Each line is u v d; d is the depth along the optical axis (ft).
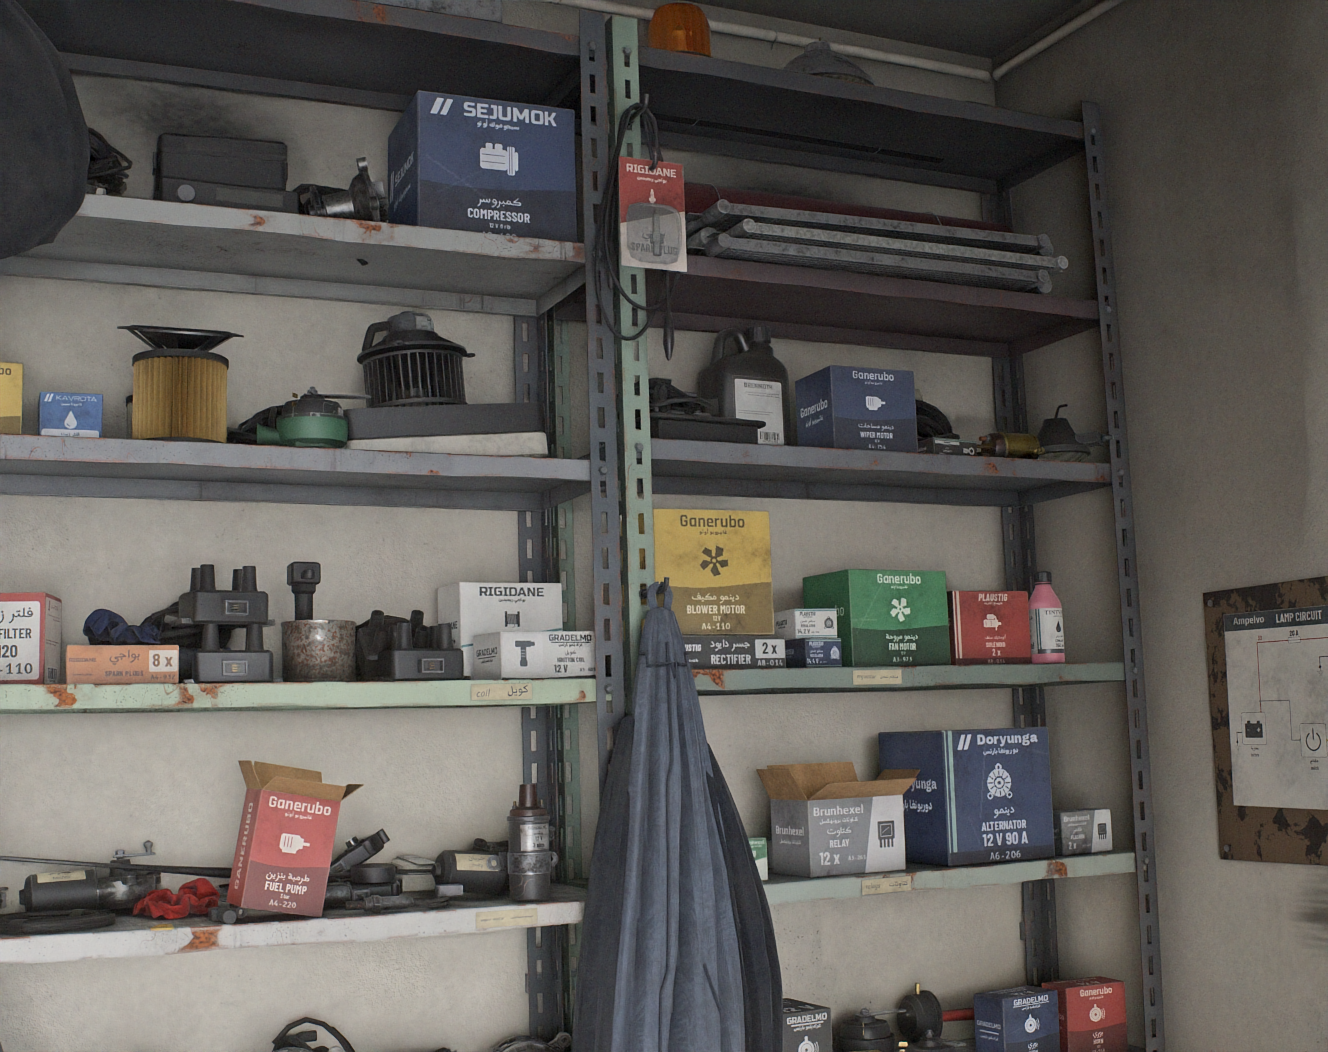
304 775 6.852
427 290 8.080
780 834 7.843
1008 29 9.528
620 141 7.409
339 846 7.564
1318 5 7.501
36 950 5.995
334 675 6.842
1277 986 7.570
